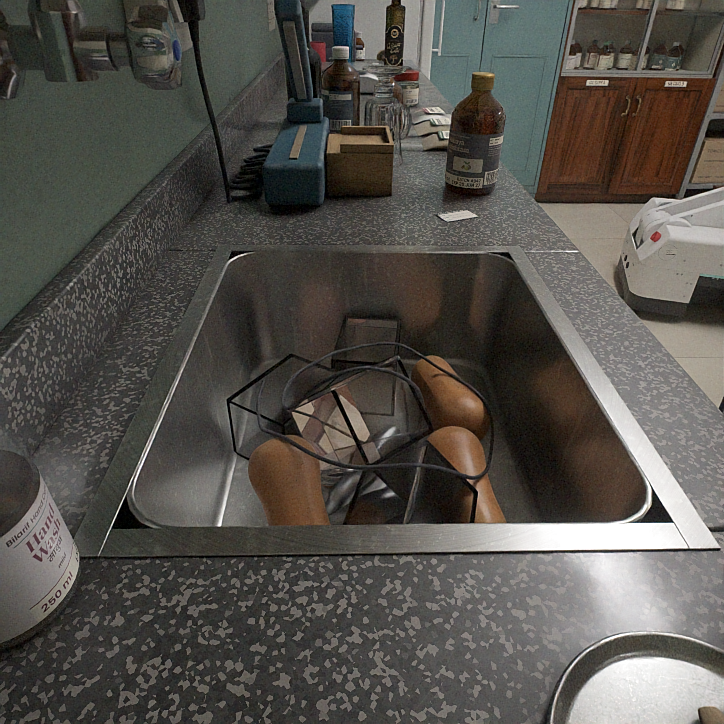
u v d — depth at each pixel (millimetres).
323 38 2085
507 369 614
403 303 669
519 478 542
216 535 305
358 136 858
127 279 509
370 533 308
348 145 767
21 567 235
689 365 2059
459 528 312
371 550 299
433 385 592
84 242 468
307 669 248
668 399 417
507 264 626
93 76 350
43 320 368
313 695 239
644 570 293
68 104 441
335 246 647
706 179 3536
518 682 245
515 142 3263
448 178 820
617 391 424
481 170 791
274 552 297
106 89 511
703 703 237
